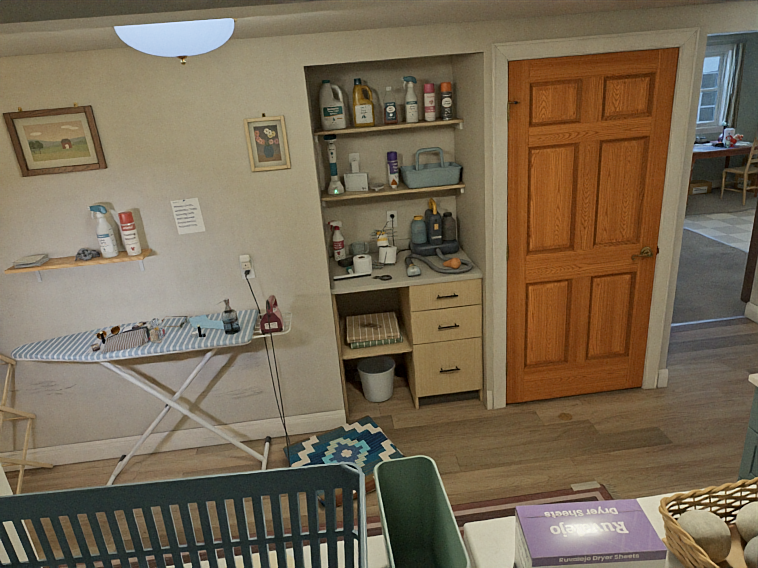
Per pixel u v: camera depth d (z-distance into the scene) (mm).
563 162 2901
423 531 776
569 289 3173
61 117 2550
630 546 655
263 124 2657
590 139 2865
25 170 2598
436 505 720
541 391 3391
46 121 2549
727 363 3665
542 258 3075
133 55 2498
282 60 2573
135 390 3090
